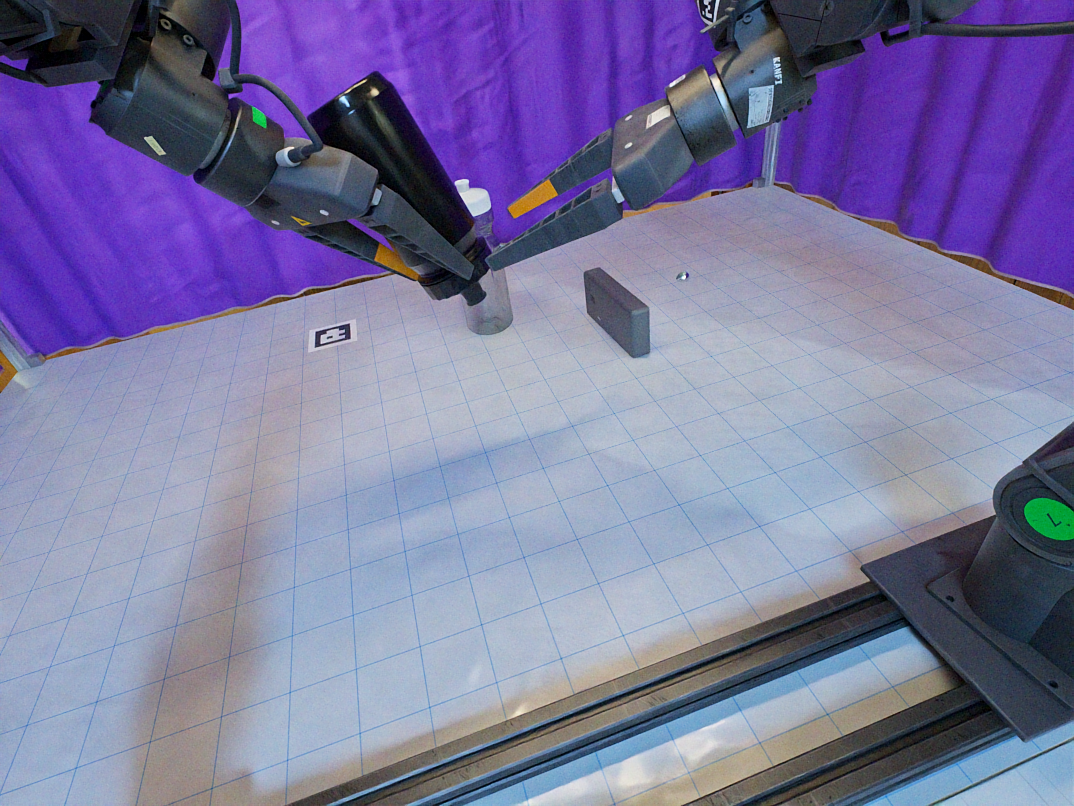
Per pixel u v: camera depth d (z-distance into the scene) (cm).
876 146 97.3
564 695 44.2
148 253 98.4
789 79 37.9
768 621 43.5
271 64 90.0
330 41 89.8
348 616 52.2
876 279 87.0
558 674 45.5
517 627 49.2
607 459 63.9
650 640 46.8
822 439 62.1
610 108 108.0
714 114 39.7
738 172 122.0
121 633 53.9
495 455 66.8
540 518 58.4
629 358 78.9
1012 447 57.8
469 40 95.3
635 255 104.6
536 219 117.1
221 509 65.6
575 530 56.6
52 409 88.1
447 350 86.8
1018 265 81.1
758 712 41.5
